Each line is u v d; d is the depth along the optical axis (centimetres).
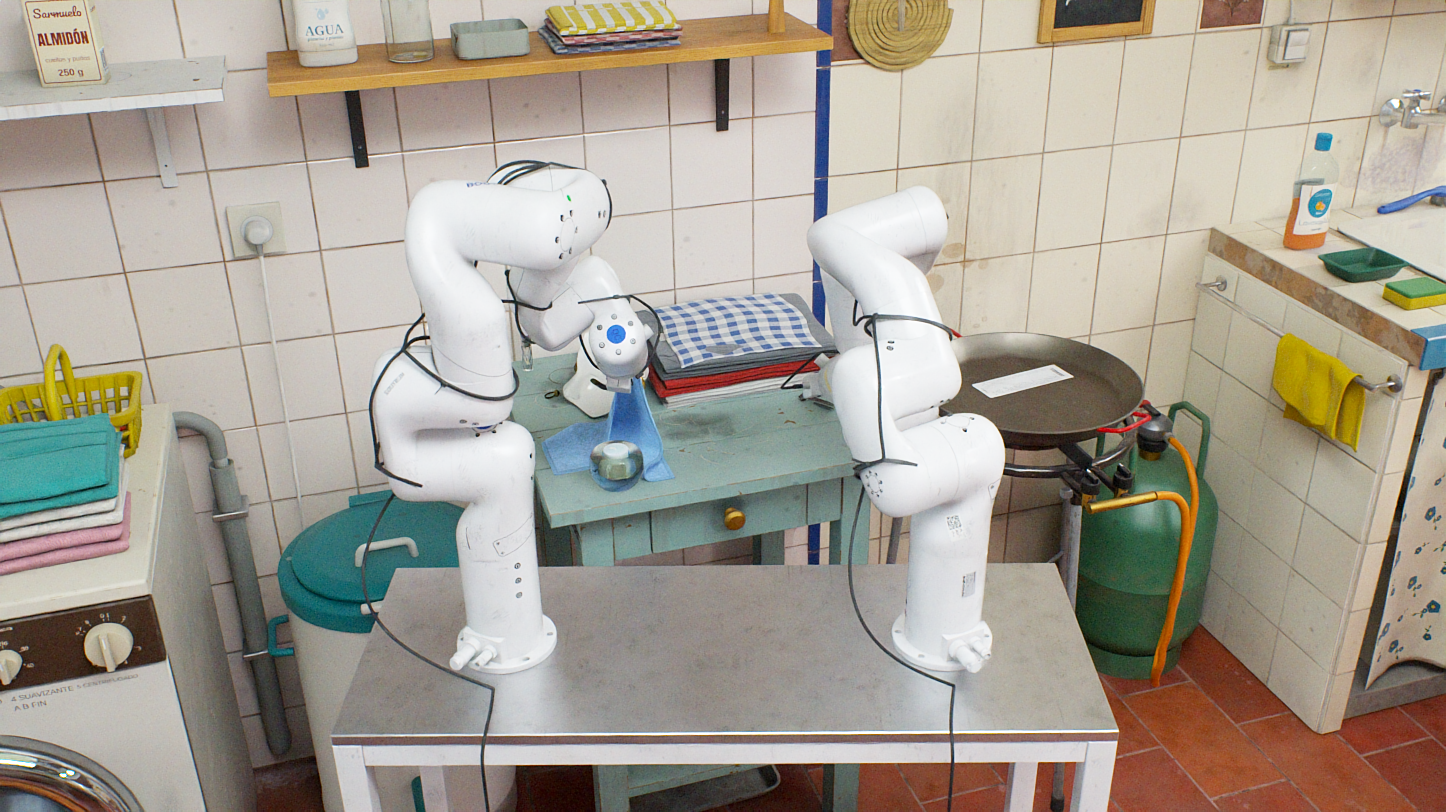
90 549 175.8
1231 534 283.5
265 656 245.4
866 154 245.2
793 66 233.7
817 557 281.7
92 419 184.0
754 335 231.2
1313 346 250.9
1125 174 264.2
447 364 145.0
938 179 252.0
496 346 145.5
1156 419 267.3
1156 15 251.0
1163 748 264.1
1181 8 252.0
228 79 206.9
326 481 240.9
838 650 167.5
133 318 218.2
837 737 154.2
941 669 163.4
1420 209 282.9
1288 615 269.4
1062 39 245.6
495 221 139.3
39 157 203.5
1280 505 266.8
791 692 160.4
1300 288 252.8
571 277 175.4
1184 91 260.0
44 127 202.0
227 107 208.6
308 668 218.1
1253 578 278.6
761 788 255.2
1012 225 261.4
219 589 243.7
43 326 214.4
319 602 209.7
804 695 159.9
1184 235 275.0
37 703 175.6
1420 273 251.1
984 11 240.1
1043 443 222.2
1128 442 230.4
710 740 154.6
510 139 224.2
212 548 239.8
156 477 195.6
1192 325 285.8
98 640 171.6
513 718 157.0
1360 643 257.7
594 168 230.8
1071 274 270.6
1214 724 270.0
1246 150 270.5
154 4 199.3
